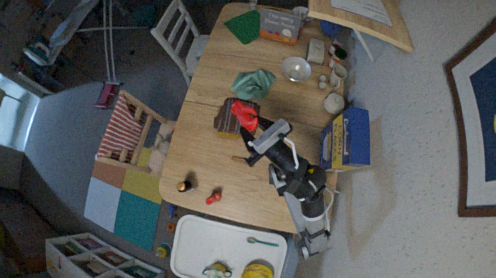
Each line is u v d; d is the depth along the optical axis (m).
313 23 1.012
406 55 0.420
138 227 1.451
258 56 0.953
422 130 0.349
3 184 1.247
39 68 1.490
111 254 1.279
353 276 0.470
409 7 0.363
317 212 0.400
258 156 0.453
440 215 0.236
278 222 0.755
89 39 2.106
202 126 0.870
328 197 0.769
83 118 1.755
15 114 1.935
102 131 1.698
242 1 2.057
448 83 0.254
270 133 0.402
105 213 1.485
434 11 0.253
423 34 0.325
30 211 1.265
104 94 1.806
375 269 0.384
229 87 0.913
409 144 0.396
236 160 0.821
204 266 0.708
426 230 0.263
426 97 0.338
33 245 0.830
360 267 0.456
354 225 0.583
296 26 0.820
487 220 0.109
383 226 0.425
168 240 1.425
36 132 1.774
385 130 0.525
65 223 1.461
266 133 0.406
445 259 0.176
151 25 2.030
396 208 0.394
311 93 0.889
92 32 2.130
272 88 0.902
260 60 0.951
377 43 0.605
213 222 0.738
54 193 1.548
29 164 1.658
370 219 0.500
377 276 0.362
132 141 0.928
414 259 0.263
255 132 0.829
